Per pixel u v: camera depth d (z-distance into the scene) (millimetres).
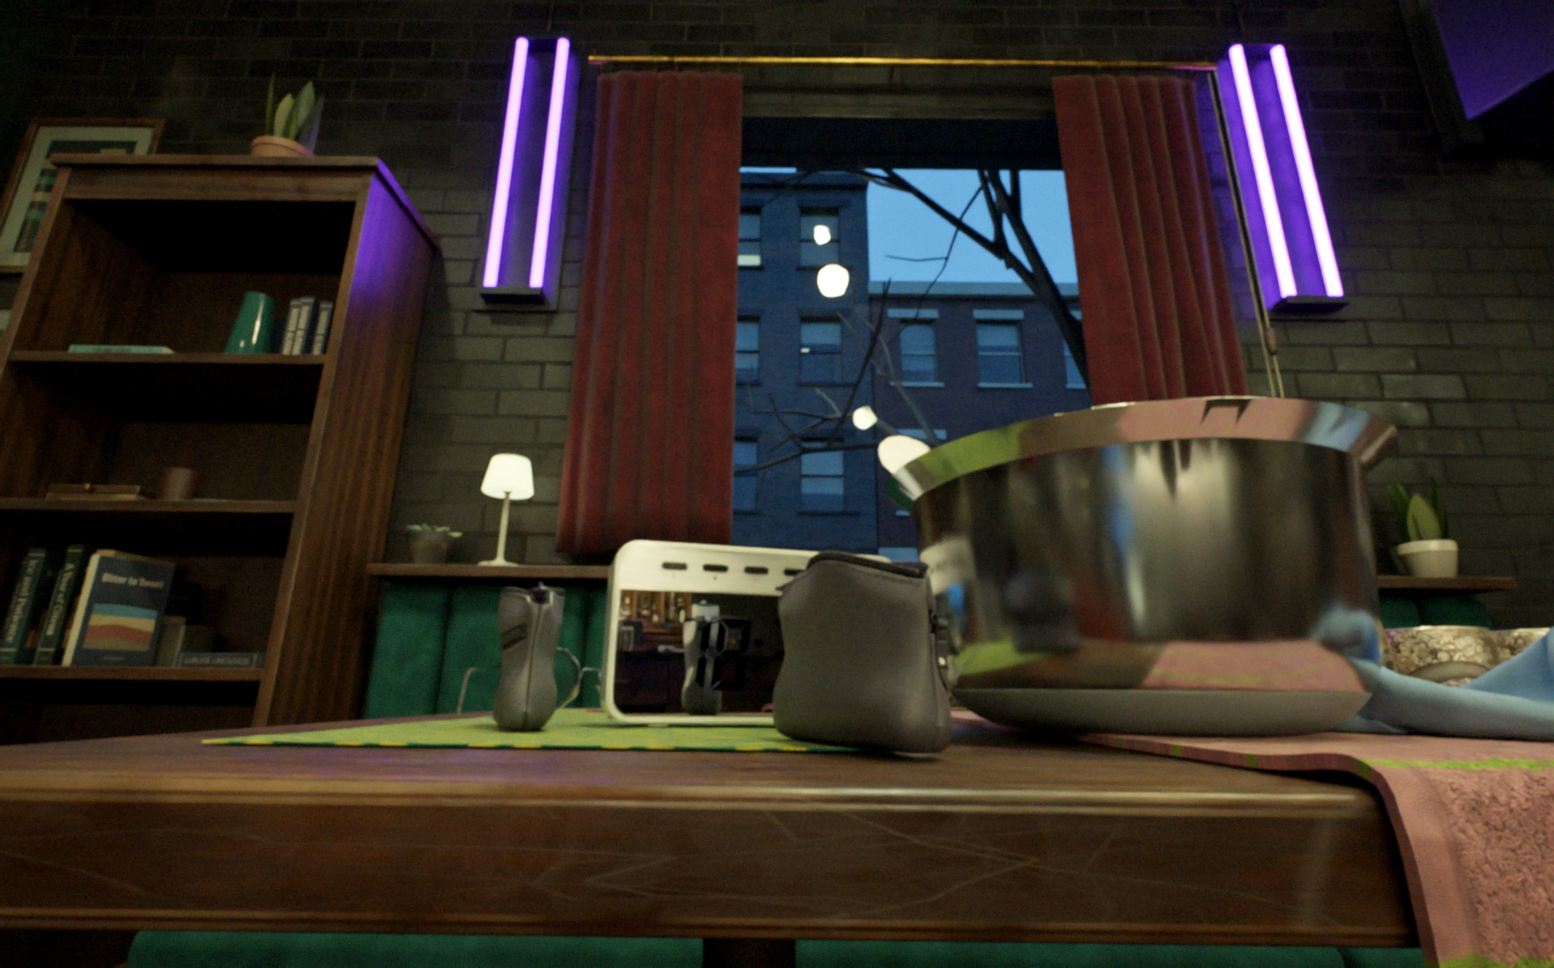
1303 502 303
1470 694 340
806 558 448
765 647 426
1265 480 302
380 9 2243
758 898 173
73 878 174
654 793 180
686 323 1815
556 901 172
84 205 1722
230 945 977
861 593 265
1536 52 1800
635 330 1813
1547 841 171
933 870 174
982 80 2166
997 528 341
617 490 1687
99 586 1432
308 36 2213
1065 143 1988
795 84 2162
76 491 1589
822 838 176
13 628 1506
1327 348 1916
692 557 429
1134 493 308
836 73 2173
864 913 172
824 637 280
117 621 1455
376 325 1705
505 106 2124
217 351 1891
